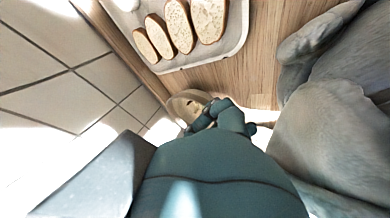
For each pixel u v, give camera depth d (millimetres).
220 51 195
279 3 134
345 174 65
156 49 248
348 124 60
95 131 250
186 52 210
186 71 278
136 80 318
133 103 314
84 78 234
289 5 133
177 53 238
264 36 160
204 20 158
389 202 59
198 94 243
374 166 58
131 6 190
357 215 62
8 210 190
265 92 225
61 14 213
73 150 228
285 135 118
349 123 60
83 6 219
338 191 71
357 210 63
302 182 80
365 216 61
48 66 201
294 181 84
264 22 150
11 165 186
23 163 191
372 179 60
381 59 79
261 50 174
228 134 51
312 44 109
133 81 312
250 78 216
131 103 310
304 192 78
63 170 221
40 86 196
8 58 180
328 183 74
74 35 223
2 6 180
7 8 182
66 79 215
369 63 81
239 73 218
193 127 120
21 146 189
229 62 210
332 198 69
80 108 231
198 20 161
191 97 229
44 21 201
